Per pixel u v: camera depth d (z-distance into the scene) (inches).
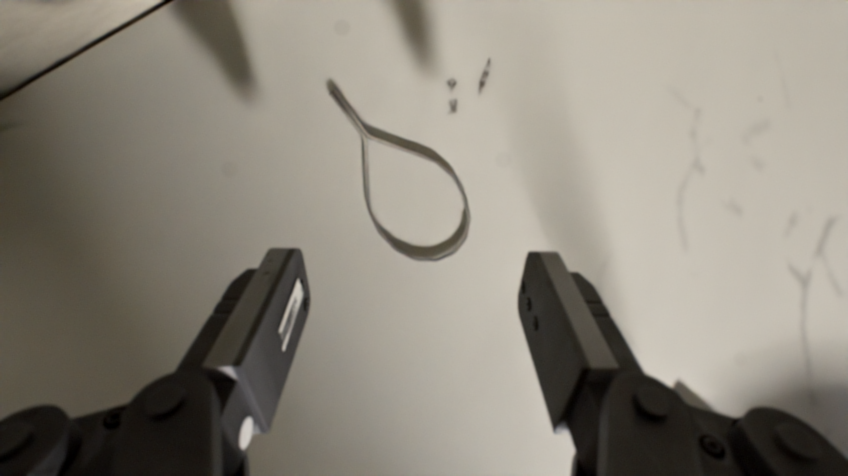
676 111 5.74
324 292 5.14
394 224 5.27
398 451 5.13
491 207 5.40
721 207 5.74
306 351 5.08
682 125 5.74
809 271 5.83
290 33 5.25
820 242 5.87
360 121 5.29
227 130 5.11
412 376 5.19
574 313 2.94
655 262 5.60
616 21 5.72
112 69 5.01
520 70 5.54
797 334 5.76
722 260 5.70
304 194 5.17
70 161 4.91
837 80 6.03
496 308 5.35
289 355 3.41
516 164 5.47
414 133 5.35
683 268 5.63
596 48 5.66
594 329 2.80
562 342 2.86
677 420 2.18
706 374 5.59
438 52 5.44
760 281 5.74
